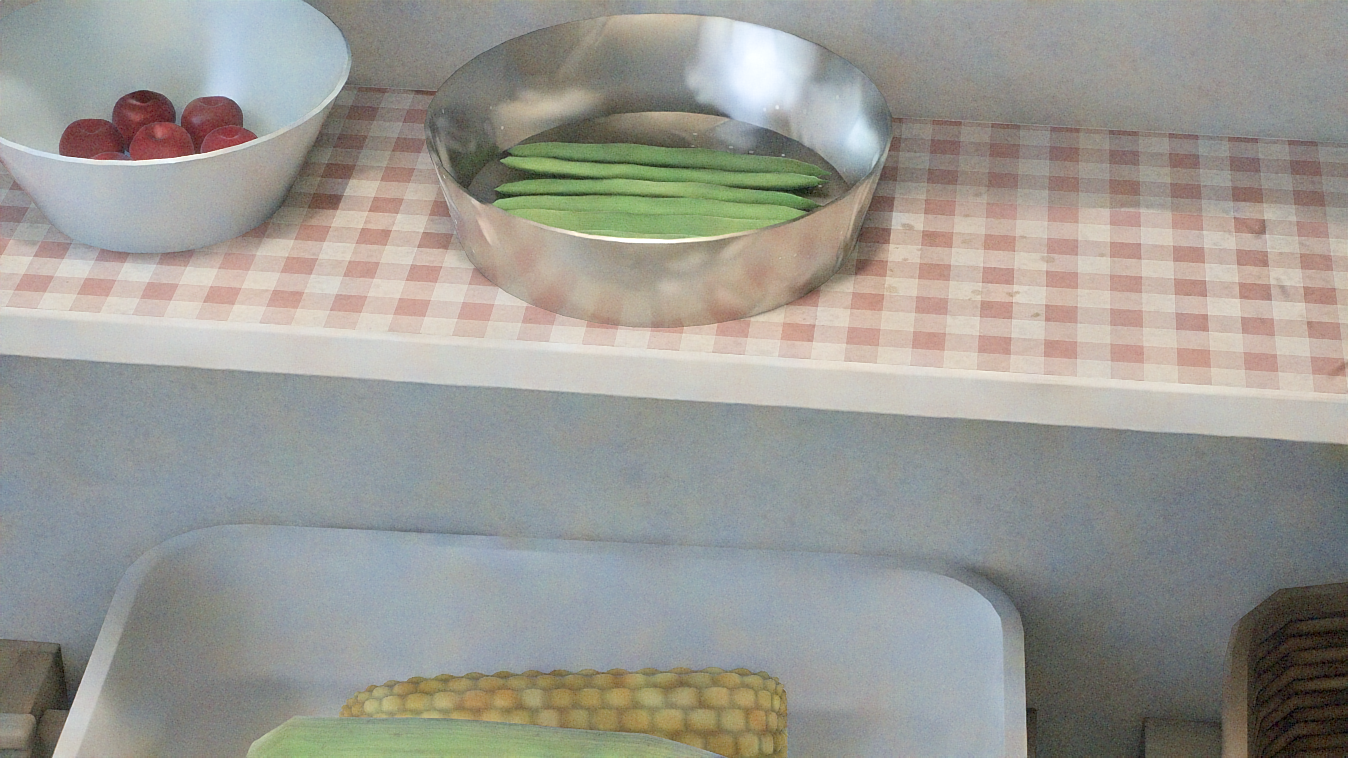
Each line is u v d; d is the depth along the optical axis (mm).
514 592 1279
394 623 1290
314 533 1279
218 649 1295
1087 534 1249
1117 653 1282
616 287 1010
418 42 1156
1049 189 1100
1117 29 1120
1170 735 1280
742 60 1125
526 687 1232
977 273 1052
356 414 1258
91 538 1311
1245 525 1237
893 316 1029
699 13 1136
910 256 1061
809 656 1281
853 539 1264
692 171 1088
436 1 1146
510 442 1256
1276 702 1225
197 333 1026
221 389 1258
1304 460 1216
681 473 1255
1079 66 1130
